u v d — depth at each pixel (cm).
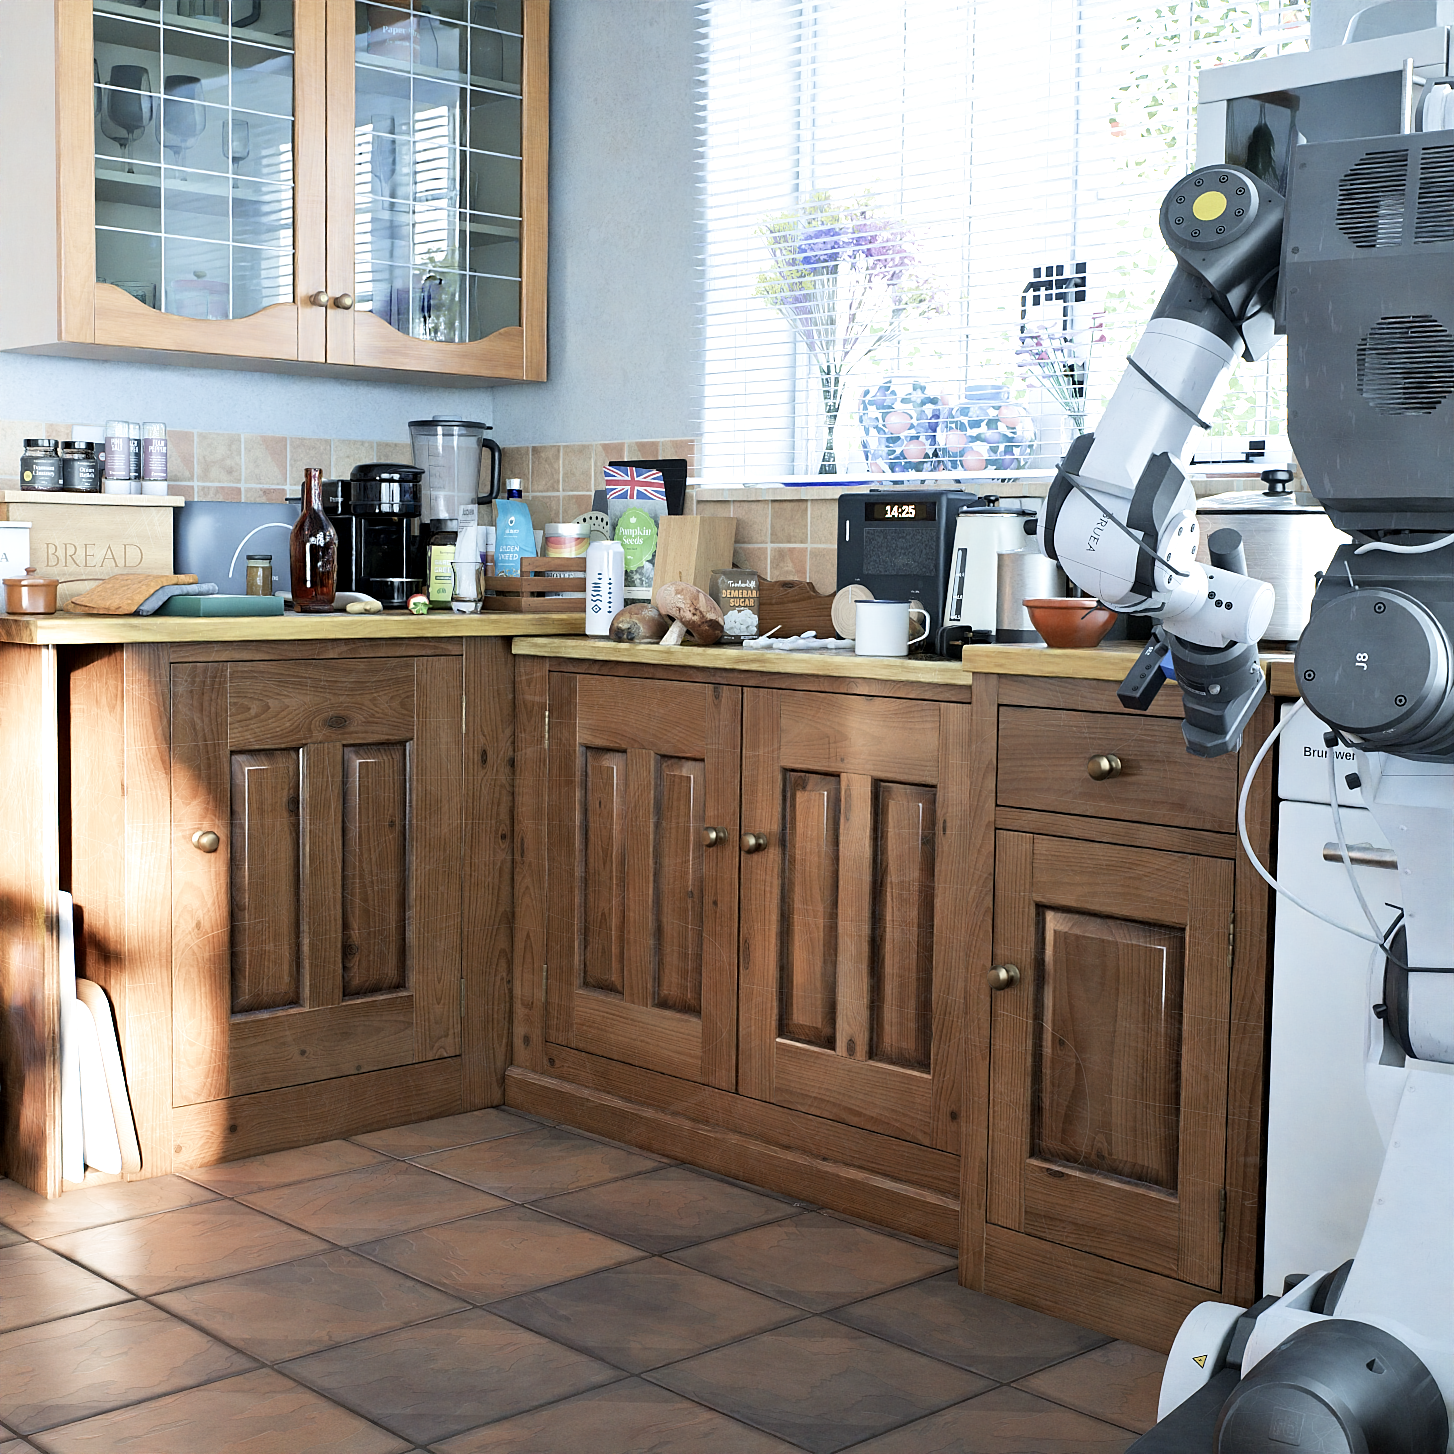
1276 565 274.2
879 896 313.8
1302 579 273.3
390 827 357.6
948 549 335.1
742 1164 333.7
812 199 398.6
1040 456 338.8
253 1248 298.7
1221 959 254.9
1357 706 166.5
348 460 423.9
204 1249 298.0
